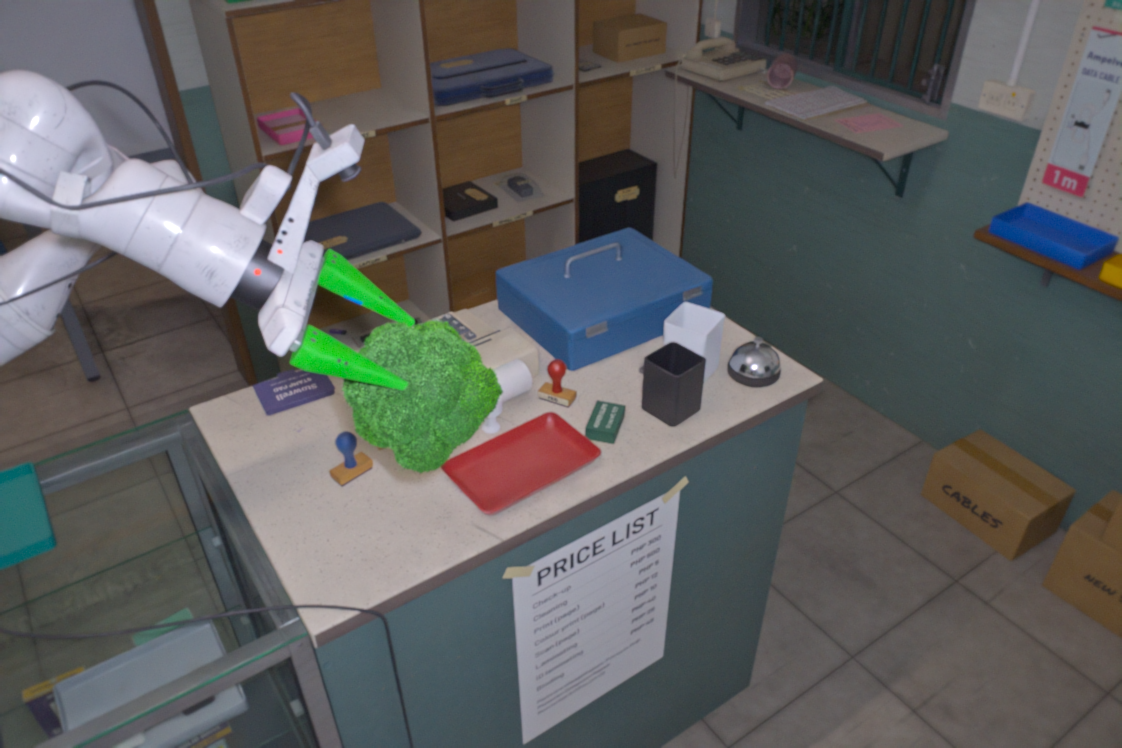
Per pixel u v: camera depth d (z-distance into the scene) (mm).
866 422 2723
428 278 2862
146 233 621
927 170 2317
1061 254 1908
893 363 2646
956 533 2336
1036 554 2272
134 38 2489
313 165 616
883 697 1937
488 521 1129
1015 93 2018
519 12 2764
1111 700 1921
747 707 1921
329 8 2437
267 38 2381
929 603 2147
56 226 605
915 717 1895
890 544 2307
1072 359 2157
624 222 3212
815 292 2818
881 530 2349
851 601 2156
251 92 2428
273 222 2312
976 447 2379
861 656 2025
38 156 589
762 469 1429
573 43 2581
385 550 1090
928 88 2243
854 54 2426
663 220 3321
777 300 2980
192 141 2413
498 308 1544
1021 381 2299
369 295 758
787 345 3017
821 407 2787
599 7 2947
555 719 1442
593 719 1524
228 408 1328
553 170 2924
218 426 1293
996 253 2232
